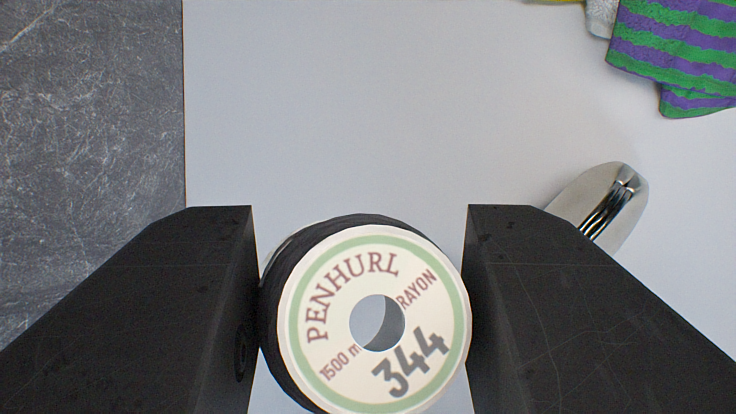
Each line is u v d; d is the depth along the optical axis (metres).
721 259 0.381
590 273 0.085
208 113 0.502
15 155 0.363
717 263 0.382
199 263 0.087
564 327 0.076
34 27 0.372
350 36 0.454
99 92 0.423
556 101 0.407
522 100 0.415
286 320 0.080
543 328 0.075
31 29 0.370
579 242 0.091
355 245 0.082
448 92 0.432
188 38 0.502
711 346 0.073
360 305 0.469
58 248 0.395
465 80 0.427
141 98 0.462
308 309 0.080
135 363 0.071
